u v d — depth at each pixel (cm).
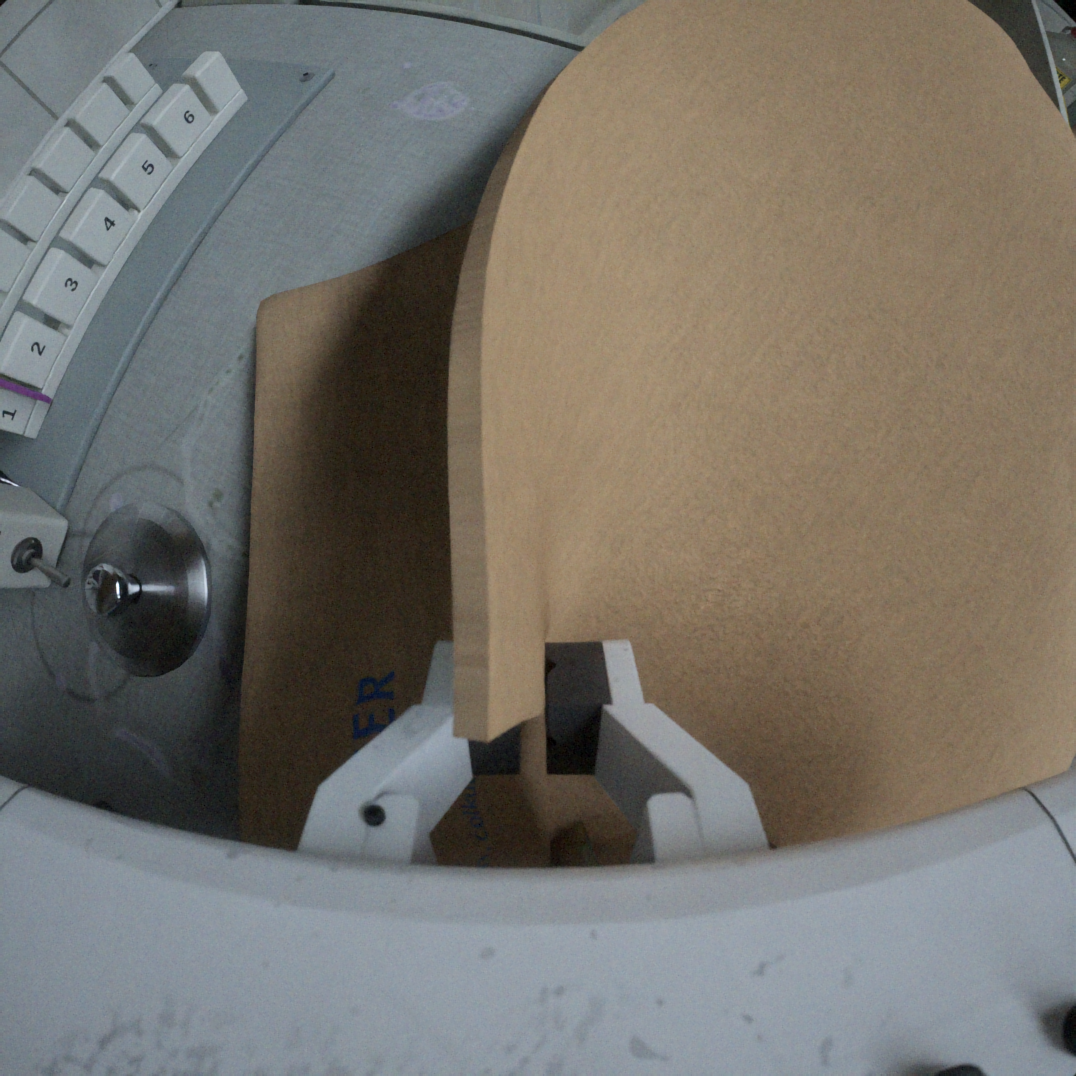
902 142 8.2
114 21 16.4
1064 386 8.1
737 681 10.9
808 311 9.6
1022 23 21.9
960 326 8.8
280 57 18.5
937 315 8.9
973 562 9.1
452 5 30.2
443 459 14.8
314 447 15.3
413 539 14.2
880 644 9.9
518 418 6.8
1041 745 8.1
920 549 9.6
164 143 15.6
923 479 9.5
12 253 15.6
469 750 8.1
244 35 18.7
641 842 6.0
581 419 8.9
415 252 15.6
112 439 17.7
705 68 8.3
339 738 11.4
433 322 15.6
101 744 17.2
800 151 8.7
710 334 9.7
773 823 10.1
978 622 9.0
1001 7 24.8
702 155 8.6
